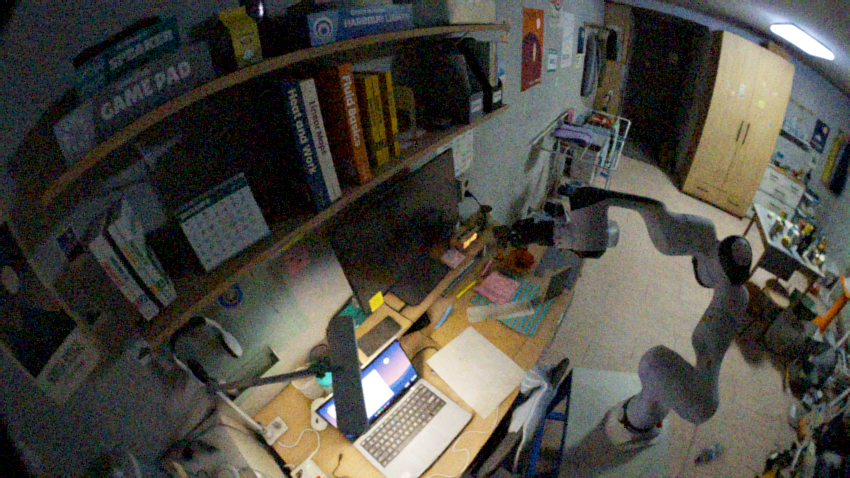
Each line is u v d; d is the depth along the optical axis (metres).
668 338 1.572
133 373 0.388
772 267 1.205
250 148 0.555
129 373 0.378
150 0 0.234
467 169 1.383
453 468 0.661
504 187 1.857
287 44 0.434
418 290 1.047
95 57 0.146
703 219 0.547
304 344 0.895
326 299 0.921
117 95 0.191
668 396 0.455
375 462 0.664
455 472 0.651
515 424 0.701
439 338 1.004
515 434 0.608
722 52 1.751
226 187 0.429
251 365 0.702
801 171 1.610
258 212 0.479
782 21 0.710
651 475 0.522
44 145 0.147
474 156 1.393
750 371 1.158
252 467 0.505
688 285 1.884
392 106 0.646
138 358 0.403
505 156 1.700
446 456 0.692
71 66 0.150
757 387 1.040
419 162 1.072
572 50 2.165
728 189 2.421
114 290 0.346
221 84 0.308
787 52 1.145
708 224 0.535
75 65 0.117
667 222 0.574
